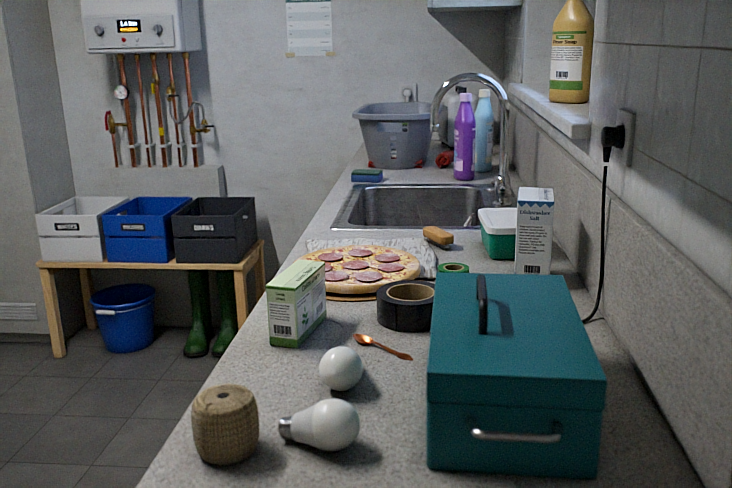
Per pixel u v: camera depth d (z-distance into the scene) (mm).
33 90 3010
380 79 3071
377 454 788
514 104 2582
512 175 2303
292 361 1018
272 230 3331
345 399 908
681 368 787
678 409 796
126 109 3138
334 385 900
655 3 944
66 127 3280
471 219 2152
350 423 770
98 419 2595
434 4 2393
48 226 2919
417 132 2385
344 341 1081
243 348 1064
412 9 2971
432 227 1580
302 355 1036
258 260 3213
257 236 3347
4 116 2915
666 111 895
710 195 751
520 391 713
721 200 723
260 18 3045
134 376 2921
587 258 1269
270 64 3099
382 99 3096
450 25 2975
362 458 781
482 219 1491
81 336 3329
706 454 714
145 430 2515
